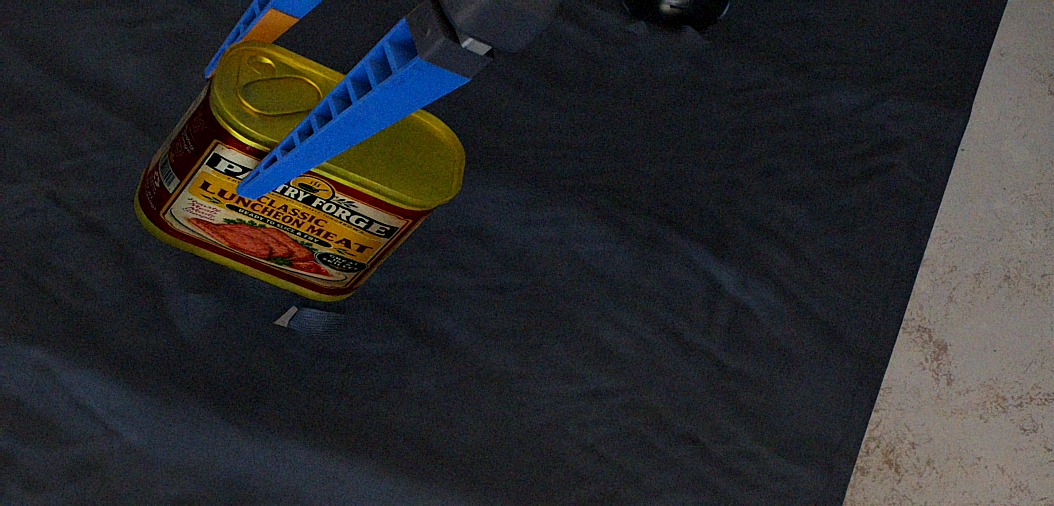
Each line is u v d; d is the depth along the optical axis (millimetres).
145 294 970
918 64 1092
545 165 1032
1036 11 1120
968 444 990
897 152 1064
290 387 957
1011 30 1112
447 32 592
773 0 1100
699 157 1046
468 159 1025
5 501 913
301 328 969
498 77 1053
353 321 974
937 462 983
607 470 958
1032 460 990
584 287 1002
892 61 1091
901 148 1065
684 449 968
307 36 1050
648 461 963
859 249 1033
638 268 1010
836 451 978
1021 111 1087
